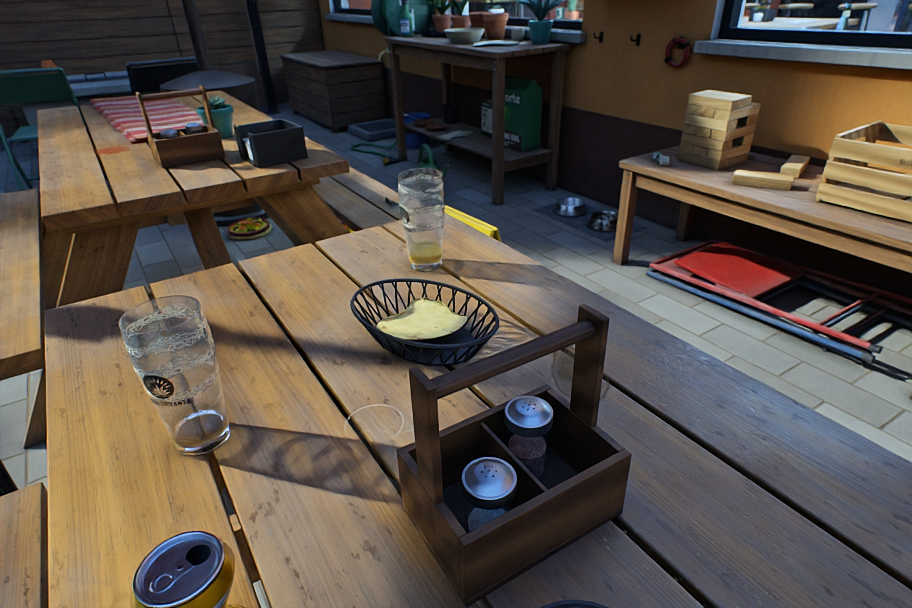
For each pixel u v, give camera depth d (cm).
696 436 60.5
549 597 45.4
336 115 502.9
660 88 277.9
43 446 170.5
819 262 238.9
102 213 132.0
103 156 169.3
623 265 261.8
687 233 281.0
